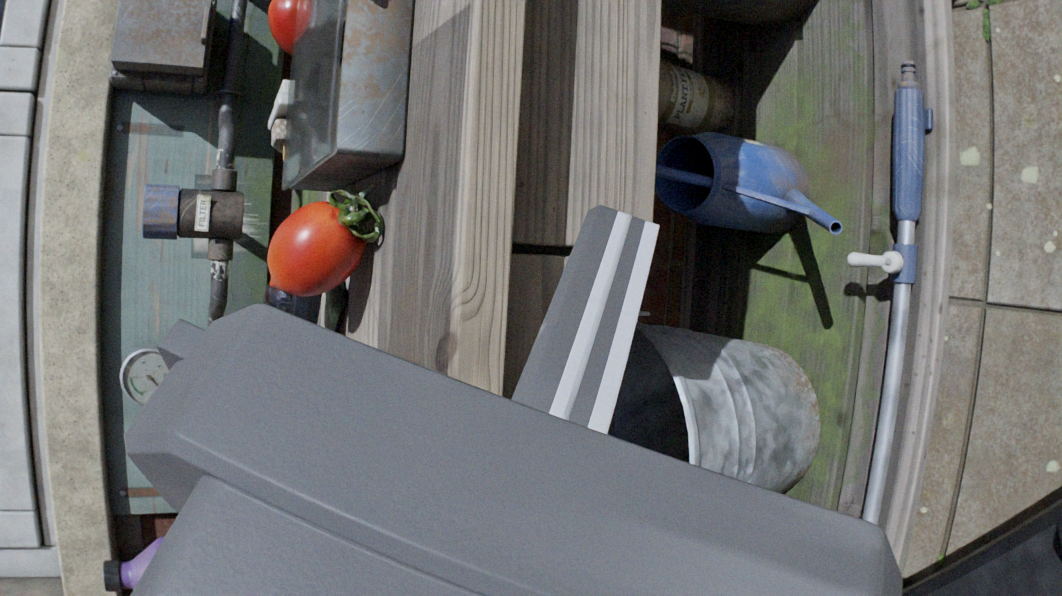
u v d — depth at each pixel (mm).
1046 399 694
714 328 885
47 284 623
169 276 707
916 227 613
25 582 689
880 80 647
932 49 585
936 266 592
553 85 354
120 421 689
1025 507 705
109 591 623
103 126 639
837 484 698
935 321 591
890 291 641
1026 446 714
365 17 355
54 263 626
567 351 102
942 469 829
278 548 67
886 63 638
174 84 645
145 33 587
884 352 646
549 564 68
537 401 95
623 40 374
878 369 651
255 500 70
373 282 424
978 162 794
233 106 674
